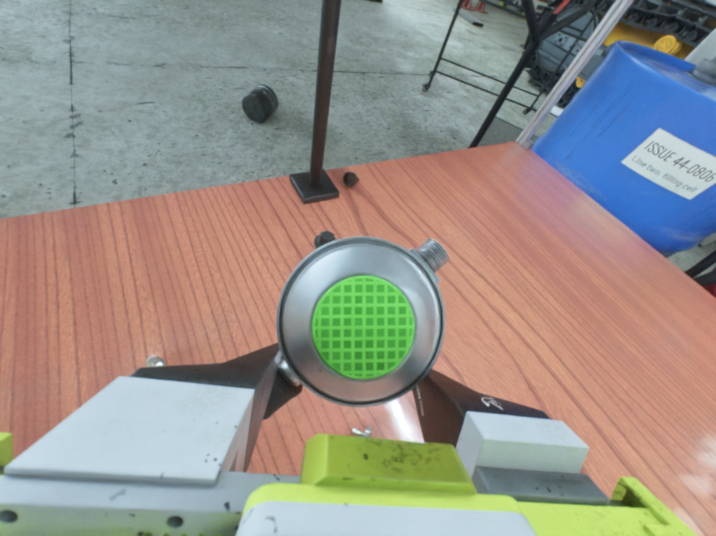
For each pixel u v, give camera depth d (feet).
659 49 9.606
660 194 2.163
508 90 3.633
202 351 0.858
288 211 1.281
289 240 1.184
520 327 1.193
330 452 0.175
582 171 2.472
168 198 1.169
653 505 0.268
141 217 1.086
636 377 1.178
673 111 1.919
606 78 2.301
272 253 1.126
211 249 1.074
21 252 0.908
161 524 0.166
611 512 0.257
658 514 0.260
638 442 1.009
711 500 0.946
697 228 2.278
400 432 0.852
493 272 1.352
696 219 2.204
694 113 1.849
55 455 0.177
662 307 1.490
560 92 1.960
